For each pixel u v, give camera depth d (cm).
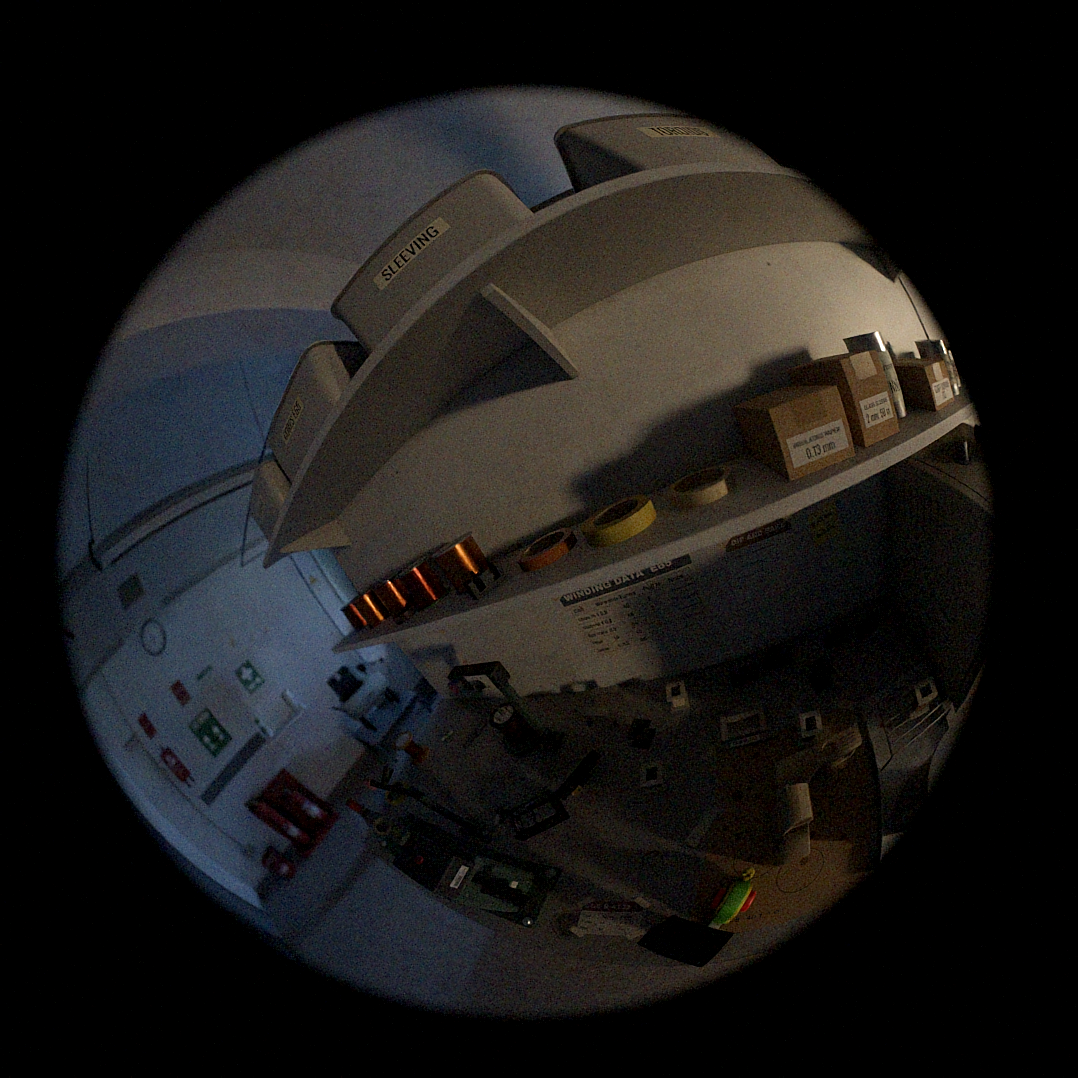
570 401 45.7
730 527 25.2
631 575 56.4
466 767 68.3
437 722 95.1
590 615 64.3
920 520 15.1
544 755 61.8
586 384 43.4
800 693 35.8
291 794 131.1
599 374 41.8
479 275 19.6
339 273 74.2
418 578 57.9
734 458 39.3
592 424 46.3
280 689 184.1
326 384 32.9
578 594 62.9
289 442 41.2
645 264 25.3
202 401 83.9
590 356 40.8
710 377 35.2
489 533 63.9
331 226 49.0
